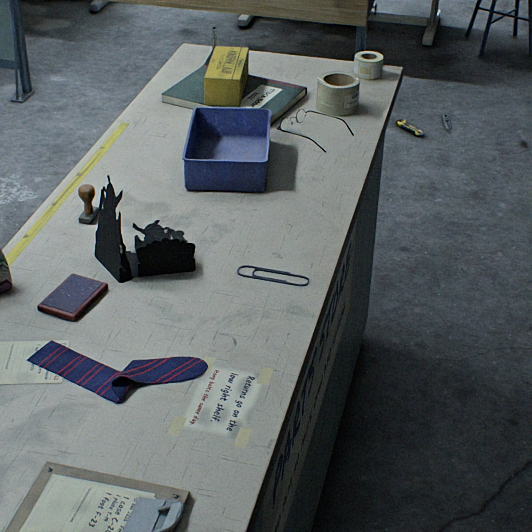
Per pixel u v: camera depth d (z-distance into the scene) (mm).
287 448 1695
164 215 1891
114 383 1451
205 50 2612
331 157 2102
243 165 1931
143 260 1699
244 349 1548
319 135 2190
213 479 1314
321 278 1717
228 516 1260
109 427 1396
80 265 1743
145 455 1350
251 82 2381
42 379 1480
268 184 1999
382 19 5209
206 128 2161
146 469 1328
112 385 1443
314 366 1890
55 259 1758
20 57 4410
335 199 1950
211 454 1353
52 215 1886
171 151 2117
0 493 1289
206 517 1259
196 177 1951
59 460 1341
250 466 1335
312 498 2216
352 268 2313
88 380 1478
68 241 1809
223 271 1732
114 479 1296
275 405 1439
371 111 2300
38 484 1287
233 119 2146
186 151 1965
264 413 1424
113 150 2118
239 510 1269
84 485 1283
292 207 1922
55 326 1593
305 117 2268
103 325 1596
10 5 4275
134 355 1533
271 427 1400
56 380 1478
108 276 1715
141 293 1673
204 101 2285
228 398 1450
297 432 1792
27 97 4468
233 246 1801
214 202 1935
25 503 1260
